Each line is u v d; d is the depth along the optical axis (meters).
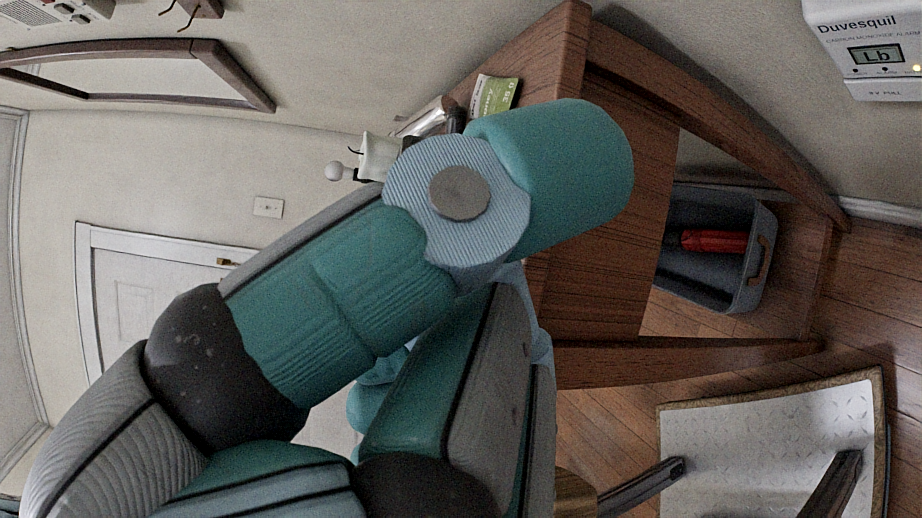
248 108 0.814
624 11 0.248
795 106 0.280
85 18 0.199
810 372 0.570
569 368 0.296
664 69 0.271
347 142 1.282
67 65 0.352
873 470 0.291
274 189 1.231
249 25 0.358
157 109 0.946
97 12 0.199
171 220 1.111
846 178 0.388
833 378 0.417
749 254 0.525
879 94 0.135
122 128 0.956
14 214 0.769
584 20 0.227
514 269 0.063
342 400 1.472
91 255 0.986
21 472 0.605
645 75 0.266
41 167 0.814
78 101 0.709
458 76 0.516
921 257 0.348
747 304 0.563
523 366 0.051
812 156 0.382
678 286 0.746
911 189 0.280
